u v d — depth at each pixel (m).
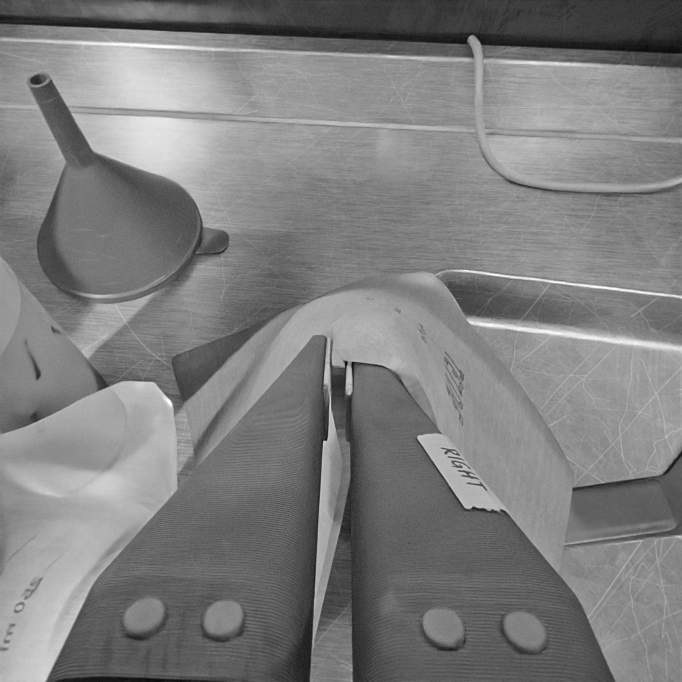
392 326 0.126
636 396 0.317
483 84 0.394
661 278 0.361
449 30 0.386
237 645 0.053
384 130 0.432
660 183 0.393
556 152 0.418
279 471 0.078
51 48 0.399
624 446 0.302
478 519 0.069
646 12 0.364
